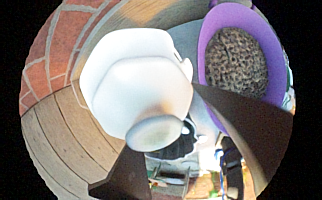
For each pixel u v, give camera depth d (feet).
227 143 0.655
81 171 0.542
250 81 0.354
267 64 0.192
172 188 5.739
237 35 0.262
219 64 0.413
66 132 0.592
